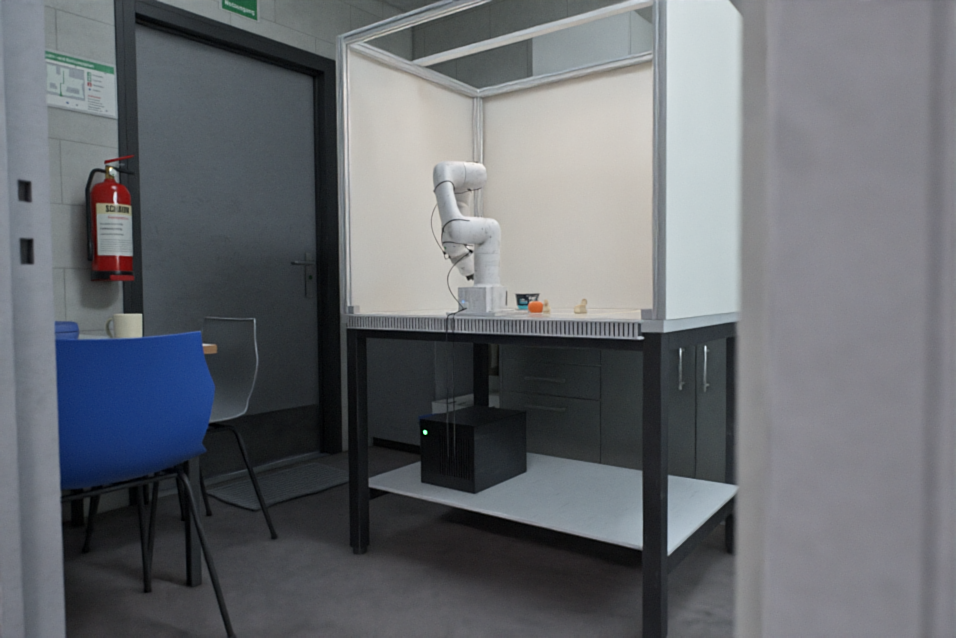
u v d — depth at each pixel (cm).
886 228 21.9
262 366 341.9
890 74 21.6
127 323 199.5
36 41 97.7
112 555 229.5
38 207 98.3
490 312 192.6
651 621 166.3
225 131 323.3
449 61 395.6
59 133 259.8
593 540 239.2
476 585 203.7
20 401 96.9
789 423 23.9
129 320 199.7
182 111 306.3
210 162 317.5
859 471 22.6
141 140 291.9
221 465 324.7
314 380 368.0
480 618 183.2
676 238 164.9
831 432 23.1
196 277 313.0
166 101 300.3
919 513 21.6
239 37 318.9
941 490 21.2
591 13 208.6
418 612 186.9
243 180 331.5
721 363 245.9
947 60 20.7
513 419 234.8
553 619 182.3
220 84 320.8
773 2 23.8
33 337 98.1
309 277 362.6
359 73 231.4
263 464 343.4
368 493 230.1
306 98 360.5
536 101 269.9
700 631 175.2
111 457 152.2
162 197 299.7
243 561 223.4
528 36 224.6
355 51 228.8
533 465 251.7
